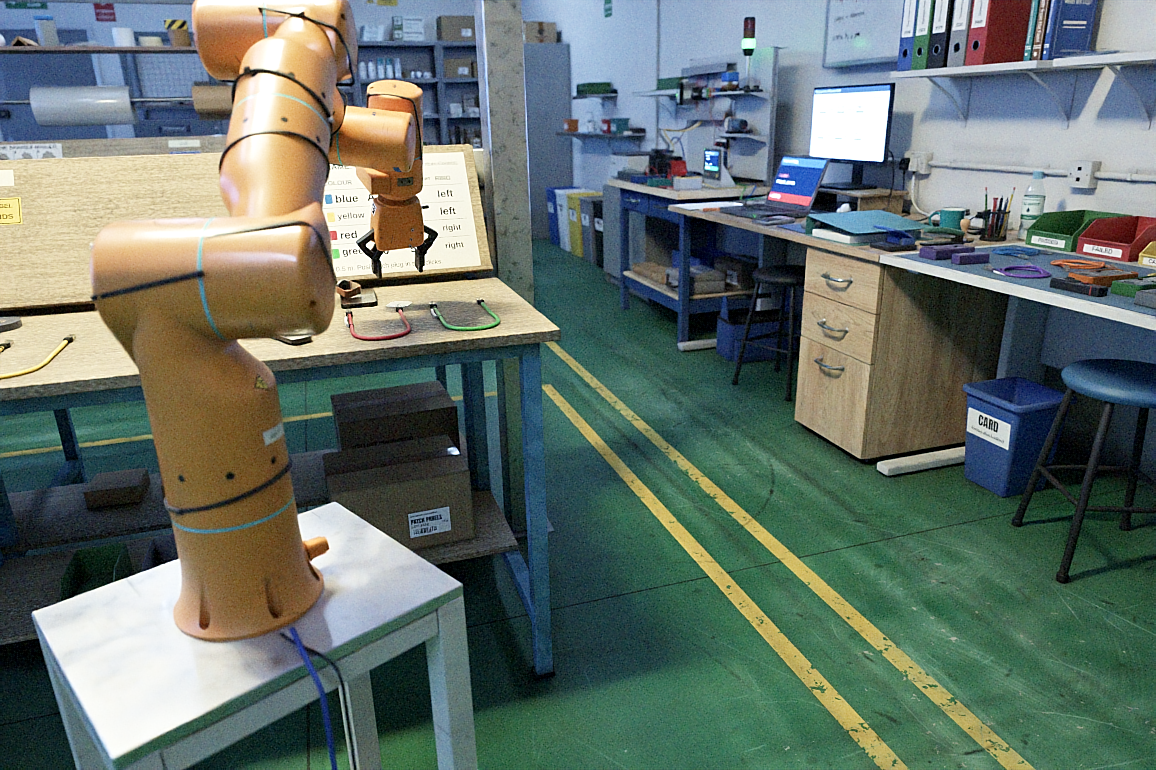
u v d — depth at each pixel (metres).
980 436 2.550
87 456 2.991
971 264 2.283
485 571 2.174
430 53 8.976
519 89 1.974
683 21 5.236
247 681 0.771
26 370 1.279
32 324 1.602
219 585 0.827
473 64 8.852
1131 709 1.627
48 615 0.882
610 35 6.470
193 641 0.832
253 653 0.811
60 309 1.727
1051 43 2.497
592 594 2.059
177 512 0.801
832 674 1.748
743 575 2.127
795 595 2.034
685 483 2.660
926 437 2.797
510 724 1.626
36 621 0.873
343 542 1.019
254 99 0.843
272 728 1.631
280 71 0.861
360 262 1.871
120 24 8.006
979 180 3.077
